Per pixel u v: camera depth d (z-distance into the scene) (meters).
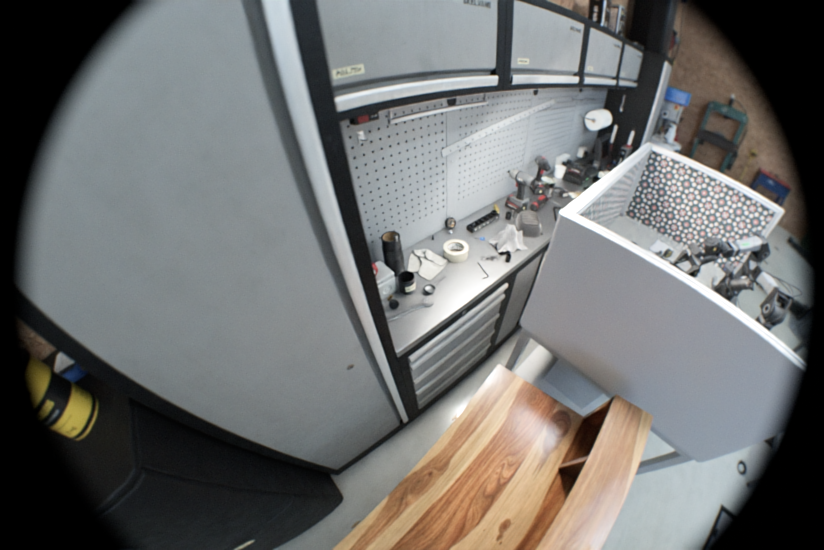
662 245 1.382
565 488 0.688
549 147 1.637
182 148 0.255
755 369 0.372
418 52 0.533
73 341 0.241
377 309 0.708
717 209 1.088
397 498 0.729
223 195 0.325
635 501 1.038
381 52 0.486
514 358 1.306
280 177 0.368
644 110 1.606
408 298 1.077
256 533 0.683
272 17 0.221
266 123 0.309
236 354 0.484
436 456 0.821
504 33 0.625
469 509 0.688
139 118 0.200
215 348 0.443
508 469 0.764
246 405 0.578
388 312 1.035
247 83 0.262
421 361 1.076
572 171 1.699
